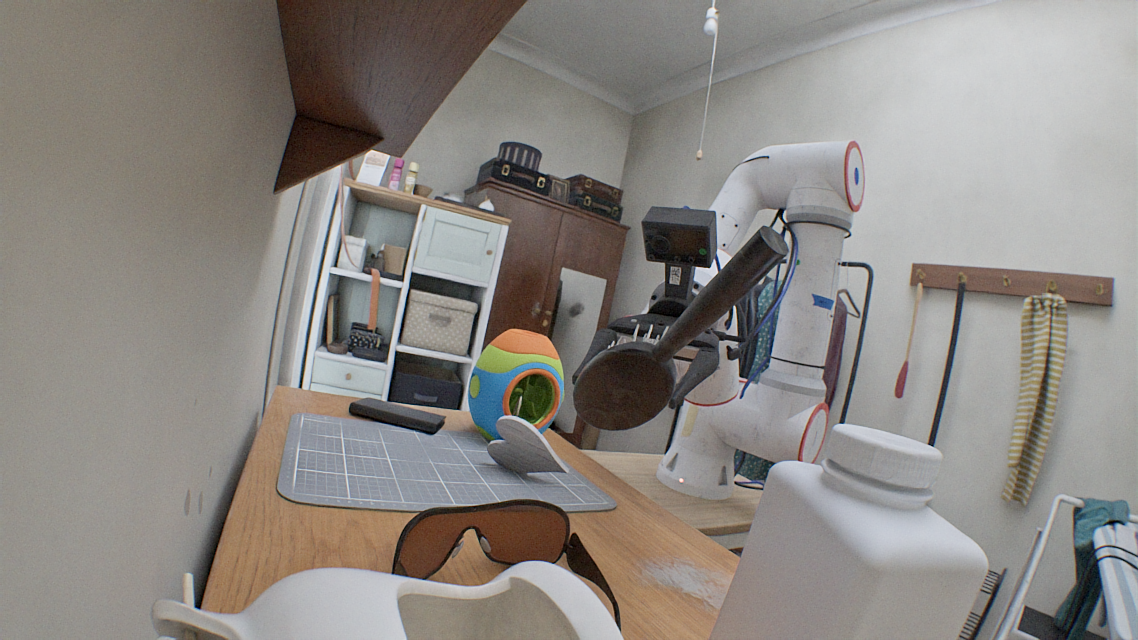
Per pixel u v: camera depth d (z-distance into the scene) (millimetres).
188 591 114
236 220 279
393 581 129
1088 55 940
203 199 195
